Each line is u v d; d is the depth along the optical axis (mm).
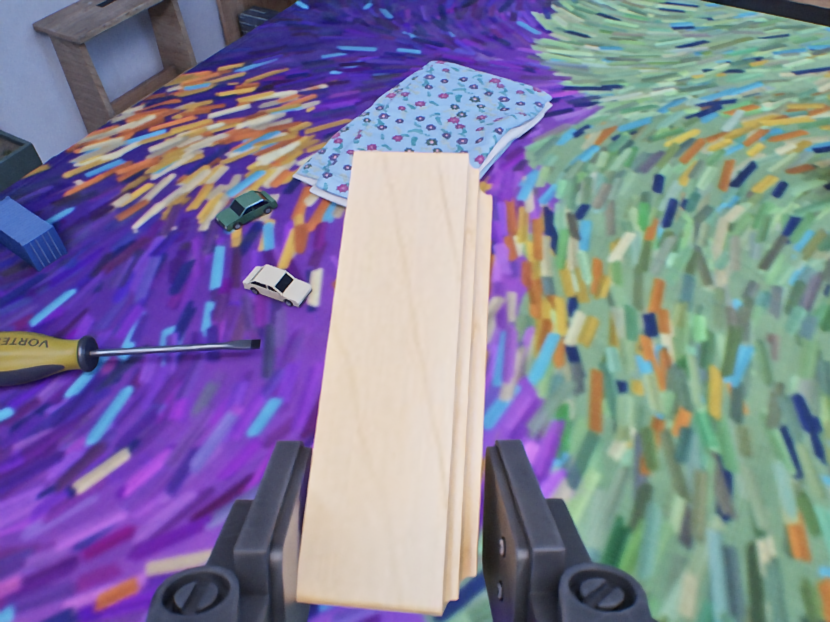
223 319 485
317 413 428
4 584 357
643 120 651
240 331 477
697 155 609
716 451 403
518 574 100
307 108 679
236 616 87
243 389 442
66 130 1923
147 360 460
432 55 749
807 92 681
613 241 532
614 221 549
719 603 342
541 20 804
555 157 611
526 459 124
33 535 376
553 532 101
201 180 600
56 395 442
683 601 344
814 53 738
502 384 440
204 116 673
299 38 786
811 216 548
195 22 2195
